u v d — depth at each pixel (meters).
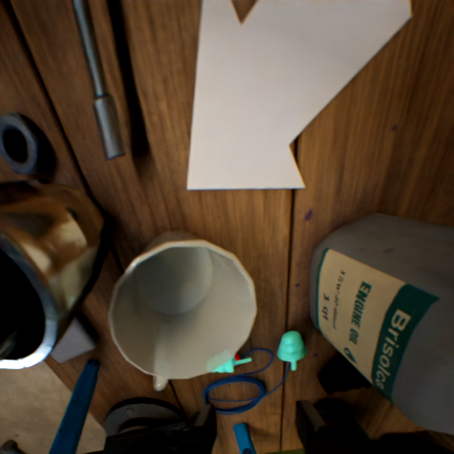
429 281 0.120
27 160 0.165
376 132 0.159
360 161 0.169
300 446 0.451
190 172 0.176
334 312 0.197
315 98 0.149
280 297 0.244
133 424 0.358
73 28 0.135
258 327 0.270
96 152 0.171
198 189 0.183
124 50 0.140
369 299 0.152
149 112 0.157
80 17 0.114
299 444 0.446
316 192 0.183
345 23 0.130
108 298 0.251
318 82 0.145
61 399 1.719
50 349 0.115
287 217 0.195
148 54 0.141
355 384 0.272
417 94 0.147
